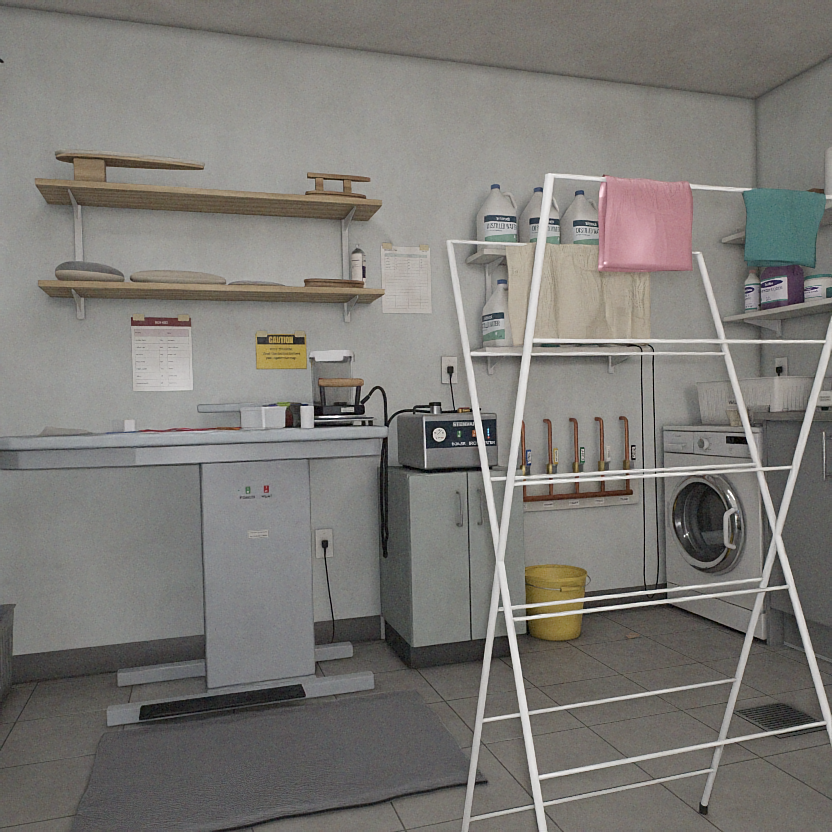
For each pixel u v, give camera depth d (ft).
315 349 9.744
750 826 5.378
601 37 9.726
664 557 11.384
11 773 6.479
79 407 8.890
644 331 5.274
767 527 9.318
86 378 8.912
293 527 8.166
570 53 10.144
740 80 11.134
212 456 7.659
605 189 3.656
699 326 11.555
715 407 10.758
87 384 8.915
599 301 5.074
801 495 8.785
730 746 6.637
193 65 9.263
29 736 7.228
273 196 8.793
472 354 4.595
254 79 9.489
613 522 11.110
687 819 5.489
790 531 8.962
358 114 9.901
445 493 8.707
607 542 11.081
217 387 9.371
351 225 9.880
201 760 6.589
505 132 10.546
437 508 8.678
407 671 8.760
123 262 9.030
